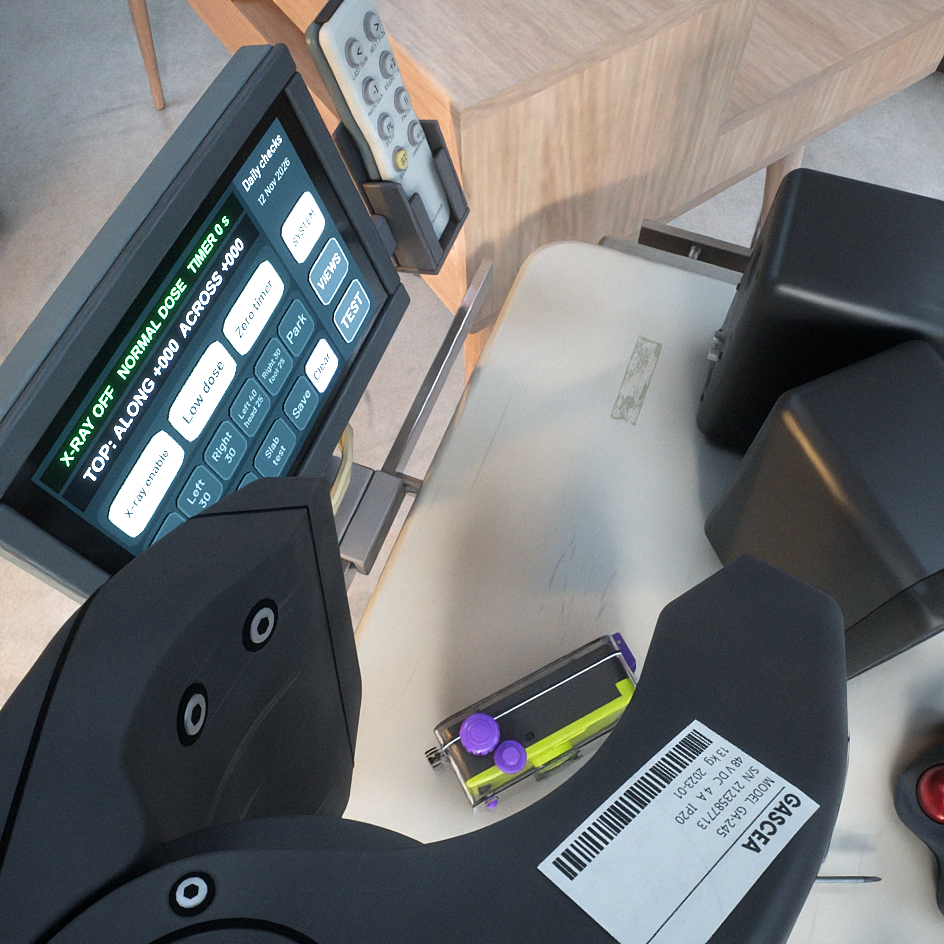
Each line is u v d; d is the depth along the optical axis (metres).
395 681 0.519
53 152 1.852
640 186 0.798
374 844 0.093
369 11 0.487
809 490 0.401
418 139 0.554
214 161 0.402
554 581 0.545
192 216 0.401
